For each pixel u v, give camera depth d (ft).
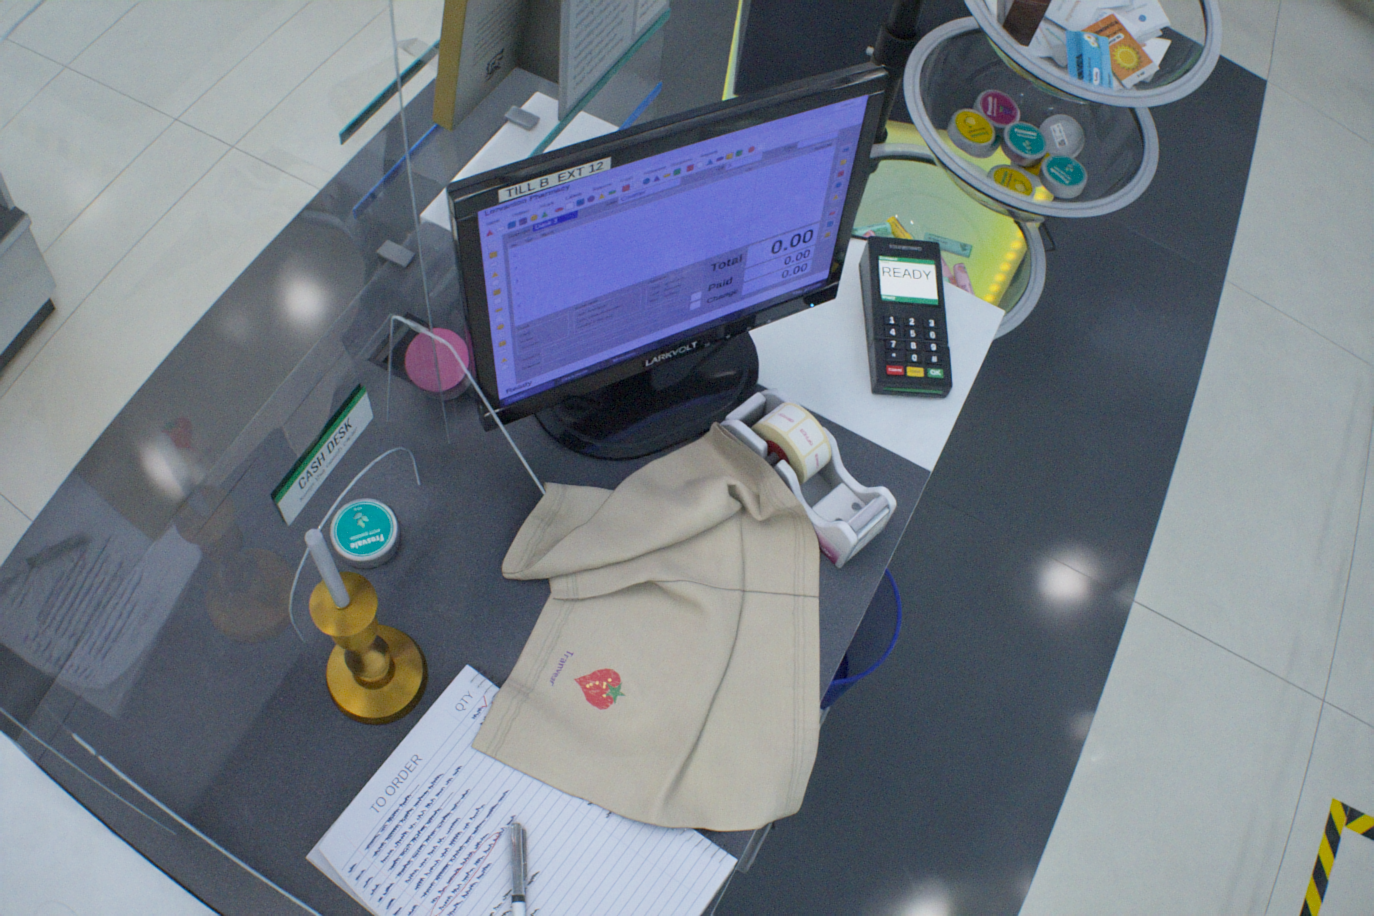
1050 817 6.339
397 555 3.167
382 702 2.897
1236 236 9.090
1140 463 7.719
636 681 3.069
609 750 2.930
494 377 2.948
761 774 2.978
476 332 2.772
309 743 2.855
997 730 6.584
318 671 2.960
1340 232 9.392
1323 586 7.406
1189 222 9.075
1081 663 6.877
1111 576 7.224
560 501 3.221
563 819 2.814
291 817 2.745
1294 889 6.226
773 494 3.267
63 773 2.675
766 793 2.954
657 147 2.594
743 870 3.245
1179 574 7.300
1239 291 8.751
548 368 3.050
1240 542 7.498
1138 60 3.823
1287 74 10.575
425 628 3.069
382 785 2.787
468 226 2.478
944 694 6.663
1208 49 3.745
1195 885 6.198
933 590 7.008
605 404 3.453
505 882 2.709
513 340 2.881
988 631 6.912
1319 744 6.769
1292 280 8.935
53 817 2.690
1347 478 7.935
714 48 9.320
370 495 3.250
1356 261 9.229
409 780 2.806
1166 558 7.351
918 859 6.127
